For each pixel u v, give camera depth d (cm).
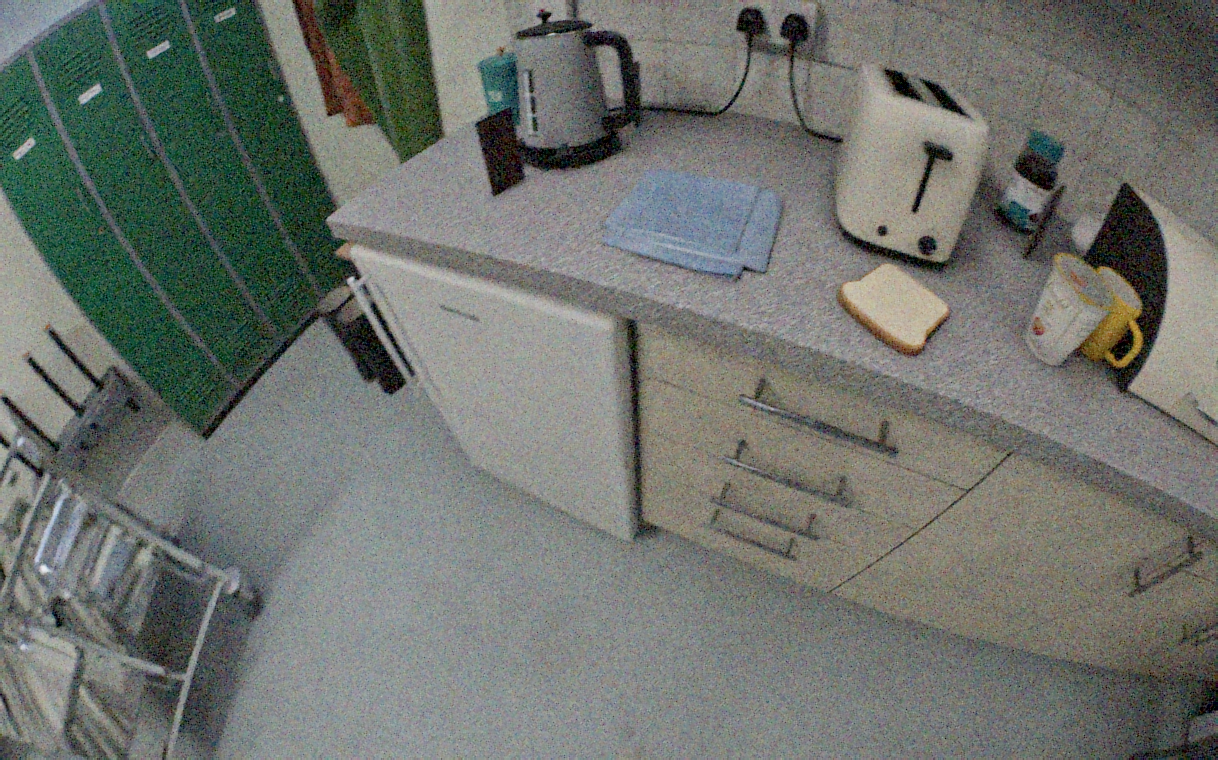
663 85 83.7
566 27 53.0
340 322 131.4
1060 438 28.8
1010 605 56.5
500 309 61.0
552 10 76.6
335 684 93.4
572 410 72.5
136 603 66.3
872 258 47.3
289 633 102.4
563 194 61.5
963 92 52.8
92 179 77.0
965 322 39.6
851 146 45.5
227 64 106.7
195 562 86.4
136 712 53.2
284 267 168.1
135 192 94.9
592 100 61.9
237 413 161.6
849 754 72.8
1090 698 54.8
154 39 75.3
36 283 81.7
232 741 76.3
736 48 70.5
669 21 72.0
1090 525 34.8
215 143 117.7
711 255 48.3
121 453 136.2
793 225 52.4
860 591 80.9
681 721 86.1
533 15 82.3
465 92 107.2
